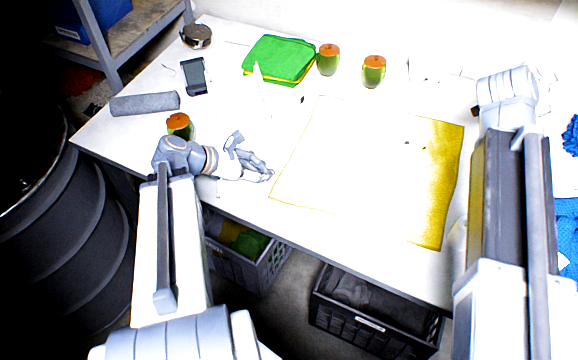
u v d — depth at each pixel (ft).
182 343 1.304
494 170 1.550
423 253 2.830
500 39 3.481
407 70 4.028
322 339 5.286
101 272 4.913
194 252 1.667
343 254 2.875
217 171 2.752
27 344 5.563
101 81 6.084
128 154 3.640
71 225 4.172
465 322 1.344
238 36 4.627
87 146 3.744
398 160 3.334
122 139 3.763
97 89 5.780
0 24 4.778
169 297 1.381
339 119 3.676
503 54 3.559
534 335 1.131
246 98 3.891
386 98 3.809
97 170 4.940
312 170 3.344
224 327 1.328
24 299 4.341
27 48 6.801
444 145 3.386
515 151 1.586
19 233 3.646
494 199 1.484
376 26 3.970
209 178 3.396
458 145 3.373
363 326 5.305
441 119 3.588
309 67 4.091
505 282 1.297
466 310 1.360
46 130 4.114
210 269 5.969
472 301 1.322
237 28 4.728
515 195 1.484
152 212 1.921
